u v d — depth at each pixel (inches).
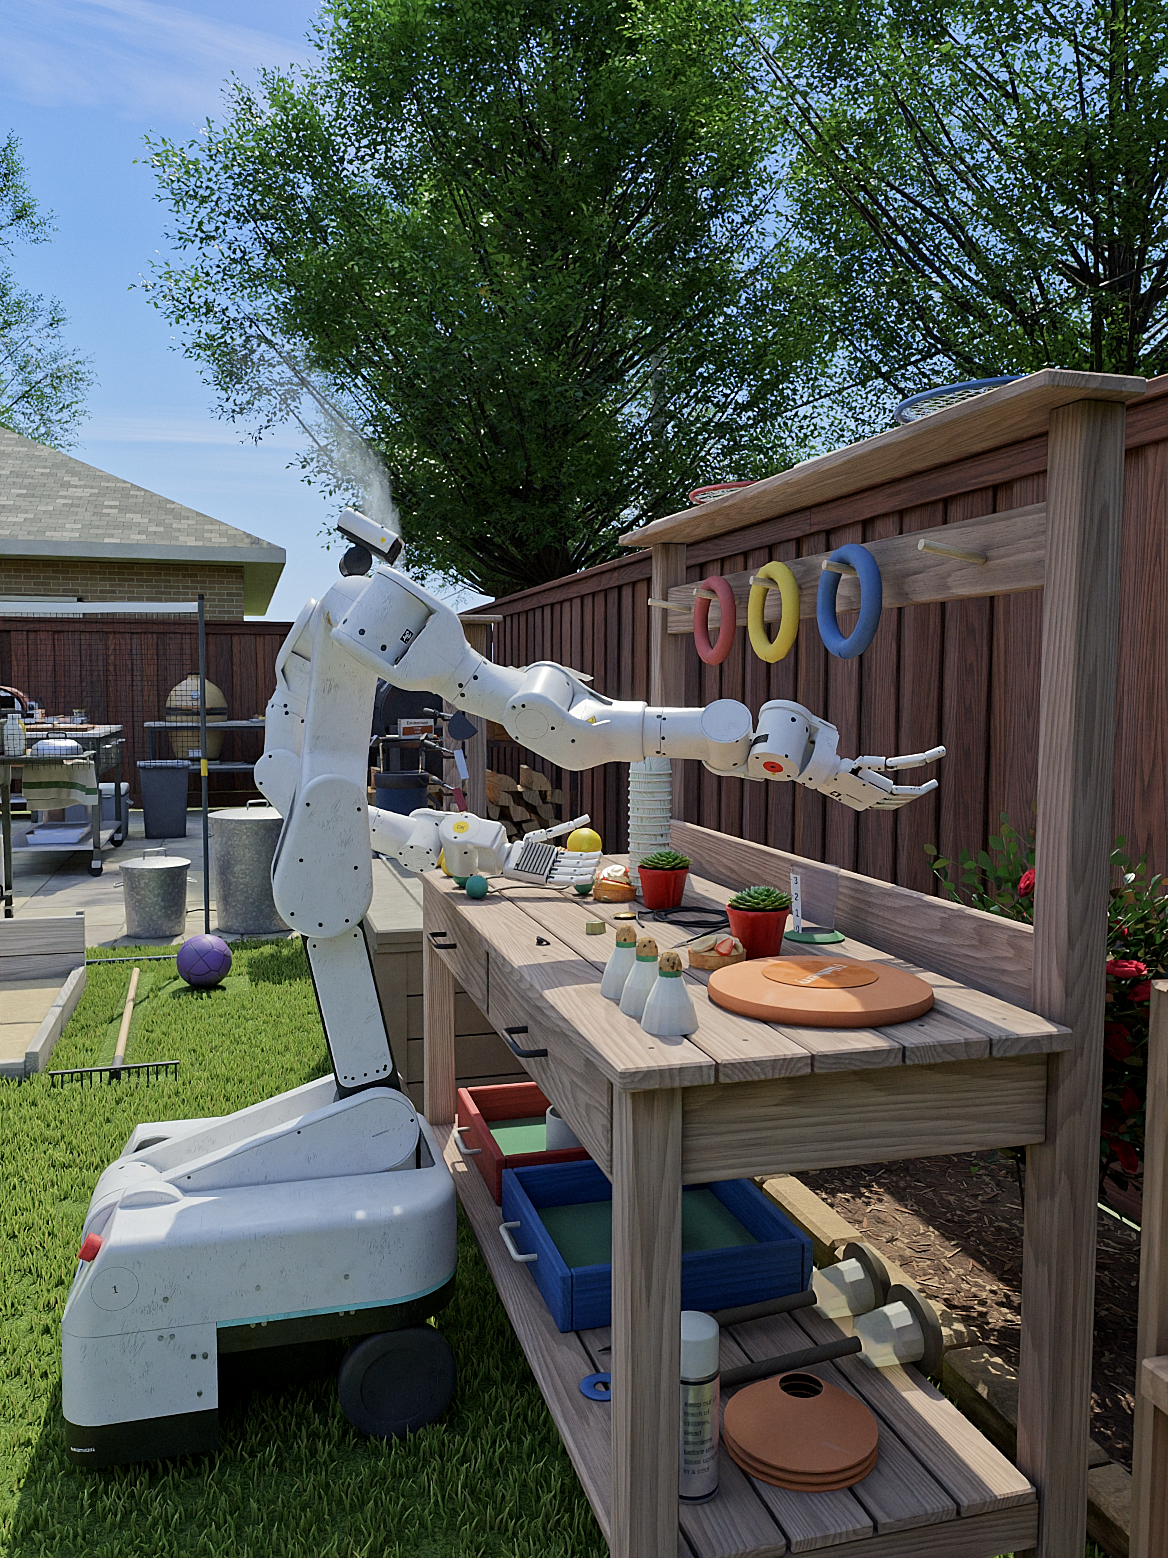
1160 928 83.37
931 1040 51.51
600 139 525.13
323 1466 70.39
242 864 226.41
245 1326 70.98
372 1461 71.30
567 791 287.56
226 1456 72.45
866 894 72.42
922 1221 105.76
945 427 58.46
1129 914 77.97
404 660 69.52
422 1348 74.42
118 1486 69.31
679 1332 50.27
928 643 136.80
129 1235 69.52
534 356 460.33
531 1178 84.30
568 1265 76.23
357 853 76.49
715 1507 54.72
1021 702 120.60
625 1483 50.25
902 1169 117.23
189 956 183.54
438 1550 65.15
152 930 223.78
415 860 87.89
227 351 551.81
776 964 60.21
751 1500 55.20
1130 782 107.04
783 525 170.64
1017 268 371.38
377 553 77.22
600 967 64.91
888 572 69.37
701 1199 86.18
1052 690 54.69
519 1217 79.17
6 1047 149.67
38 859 326.13
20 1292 92.74
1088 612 53.29
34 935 184.36
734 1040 51.39
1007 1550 56.15
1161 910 81.63
